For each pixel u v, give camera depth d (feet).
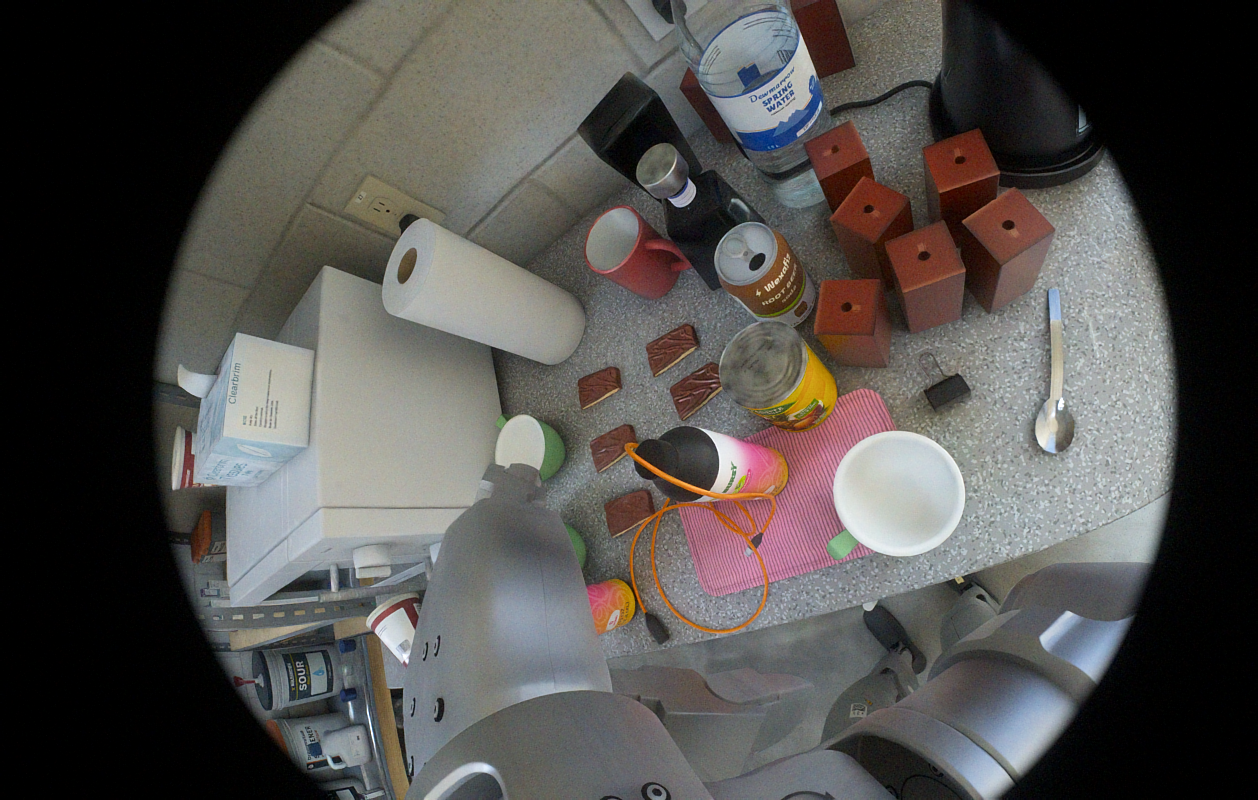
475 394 2.098
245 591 1.757
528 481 0.630
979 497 1.144
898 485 1.229
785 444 1.446
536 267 2.311
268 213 1.603
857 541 1.120
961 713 0.282
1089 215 1.071
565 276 2.176
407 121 1.497
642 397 1.804
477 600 0.330
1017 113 0.974
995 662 0.326
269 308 2.058
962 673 0.332
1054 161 1.073
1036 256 0.951
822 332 1.123
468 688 0.282
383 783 5.139
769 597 1.405
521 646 0.309
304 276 1.967
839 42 1.431
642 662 4.918
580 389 1.949
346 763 5.100
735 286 1.226
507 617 0.324
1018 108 0.958
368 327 1.755
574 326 1.994
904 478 1.224
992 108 1.011
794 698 0.477
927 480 1.181
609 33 1.428
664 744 0.257
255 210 1.563
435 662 0.324
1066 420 1.046
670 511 1.649
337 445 1.456
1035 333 1.125
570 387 2.032
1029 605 0.357
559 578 0.380
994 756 0.242
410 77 1.358
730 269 1.228
